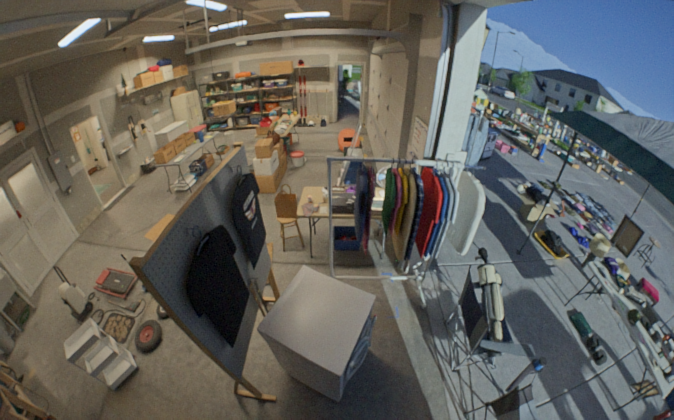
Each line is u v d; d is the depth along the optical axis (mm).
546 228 3583
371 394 1757
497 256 3054
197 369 1791
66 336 1567
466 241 1793
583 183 5558
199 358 1883
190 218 894
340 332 1376
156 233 3290
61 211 2598
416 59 2238
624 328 1710
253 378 1815
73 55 2057
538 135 6409
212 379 1745
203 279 892
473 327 1542
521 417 1173
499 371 1791
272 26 6074
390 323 2320
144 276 620
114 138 3958
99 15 756
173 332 2047
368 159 1616
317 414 1614
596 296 2250
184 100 5936
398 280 2769
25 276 1665
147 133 5158
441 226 1727
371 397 1736
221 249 1065
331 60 6828
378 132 4755
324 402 1699
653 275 2258
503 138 8231
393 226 1800
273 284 2286
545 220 3788
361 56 6733
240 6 3381
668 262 2410
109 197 4243
